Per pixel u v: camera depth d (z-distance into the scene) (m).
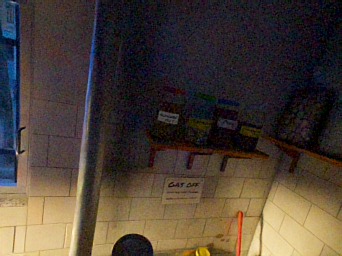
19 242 0.790
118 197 0.864
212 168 0.978
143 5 0.686
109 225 0.892
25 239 0.794
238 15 0.800
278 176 1.108
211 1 0.752
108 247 0.923
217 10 0.769
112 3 0.403
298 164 1.001
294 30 0.899
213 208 1.057
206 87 0.846
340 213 0.806
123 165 0.831
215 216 1.078
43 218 0.791
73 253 0.542
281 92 0.977
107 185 0.834
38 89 0.662
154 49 0.738
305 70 0.983
